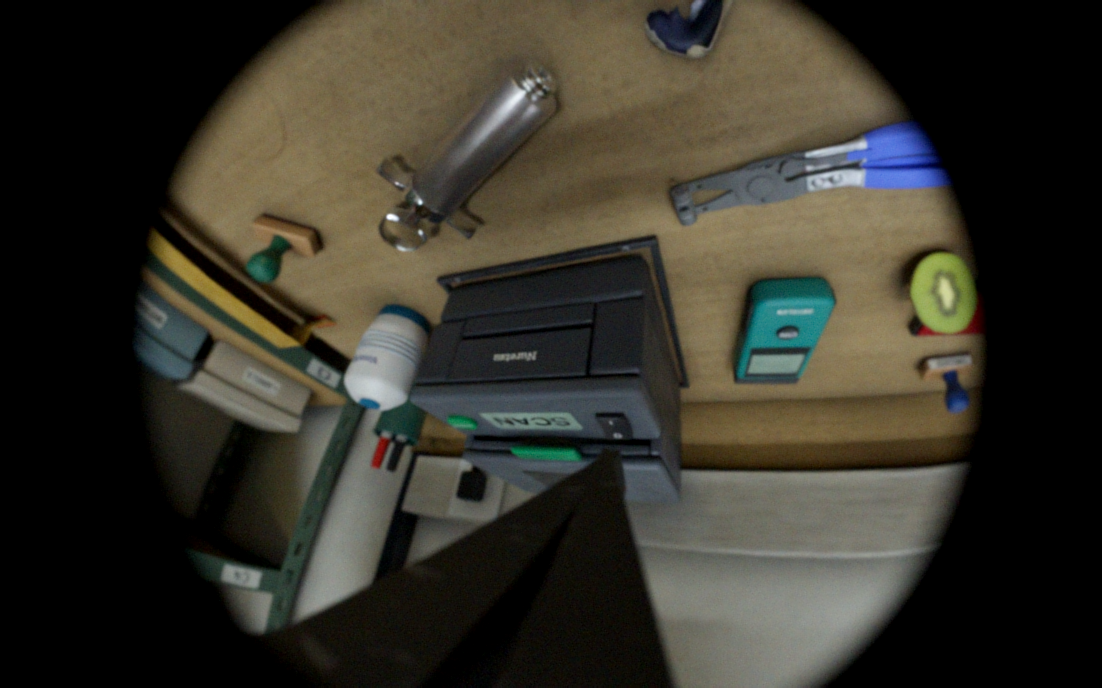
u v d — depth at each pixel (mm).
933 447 364
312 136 238
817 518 361
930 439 369
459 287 350
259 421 675
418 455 628
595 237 287
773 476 401
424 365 308
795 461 422
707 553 426
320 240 334
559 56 181
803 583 371
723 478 421
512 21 169
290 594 576
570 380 246
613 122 209
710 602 397
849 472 371
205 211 314
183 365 517
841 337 340
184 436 763
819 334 301
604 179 243
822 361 379
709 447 471
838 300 299
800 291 275
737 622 376
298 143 244
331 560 619
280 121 228
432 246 322
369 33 177
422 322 417
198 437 796
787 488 388
